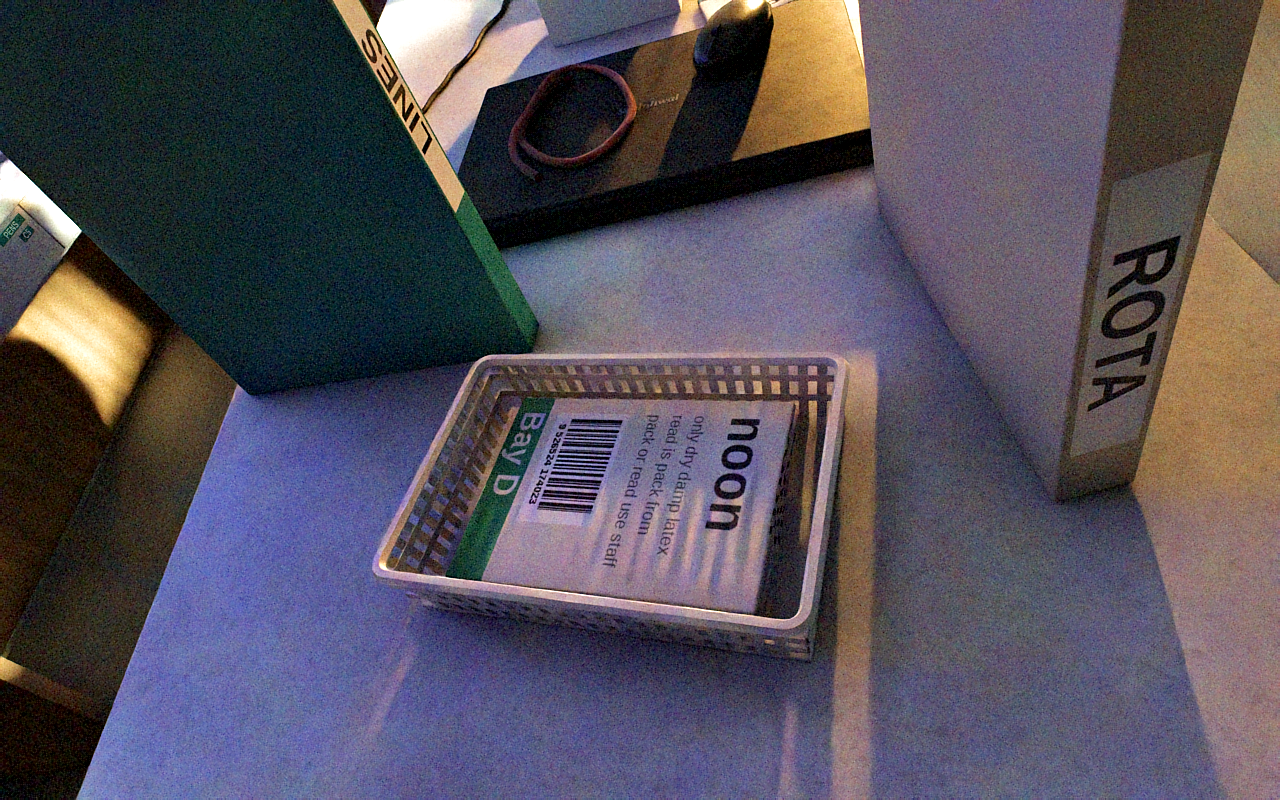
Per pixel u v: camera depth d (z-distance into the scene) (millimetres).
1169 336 309
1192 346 422
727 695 375
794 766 346
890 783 331
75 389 2209
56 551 2028
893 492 419
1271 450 374
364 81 425
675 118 681
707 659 389
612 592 400
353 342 588
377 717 423
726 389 501
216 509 571
